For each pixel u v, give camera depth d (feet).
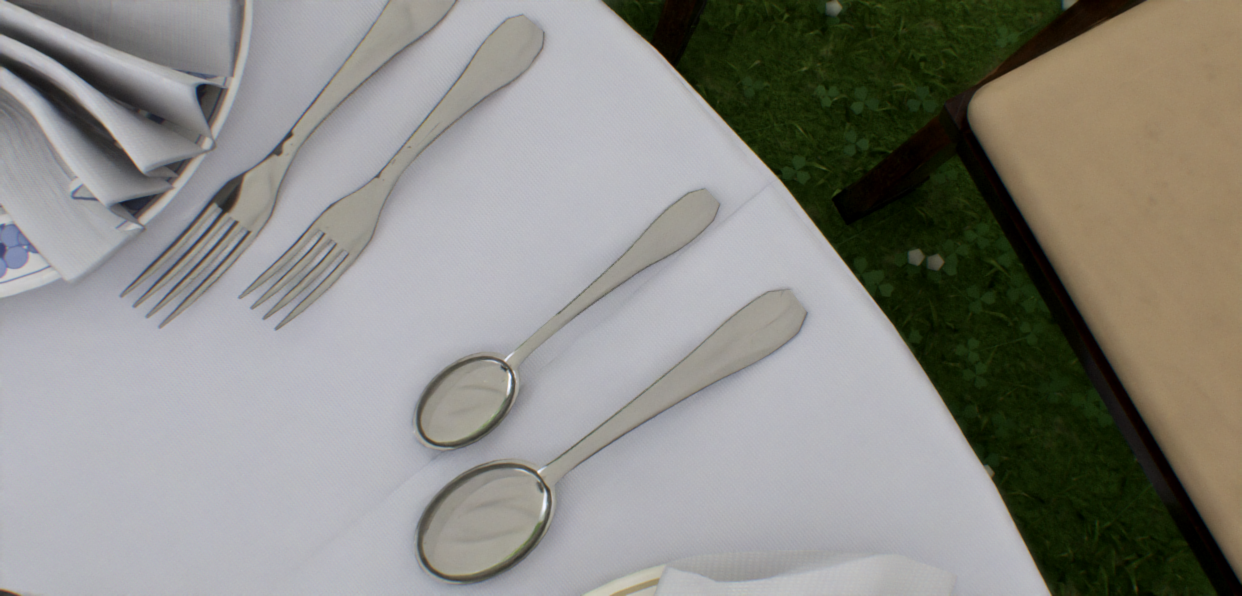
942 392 5.877
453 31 3.441
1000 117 4.432
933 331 5.903
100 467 3.332
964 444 3.348
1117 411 4.466
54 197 3.337
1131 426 4.429
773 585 3.100
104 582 3.304
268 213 3.383
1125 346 4.363
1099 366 4.433
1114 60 4.448
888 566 3.096
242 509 3.322
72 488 3.326
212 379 3.353
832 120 5.994
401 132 3.415
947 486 3.332
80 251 3.307
